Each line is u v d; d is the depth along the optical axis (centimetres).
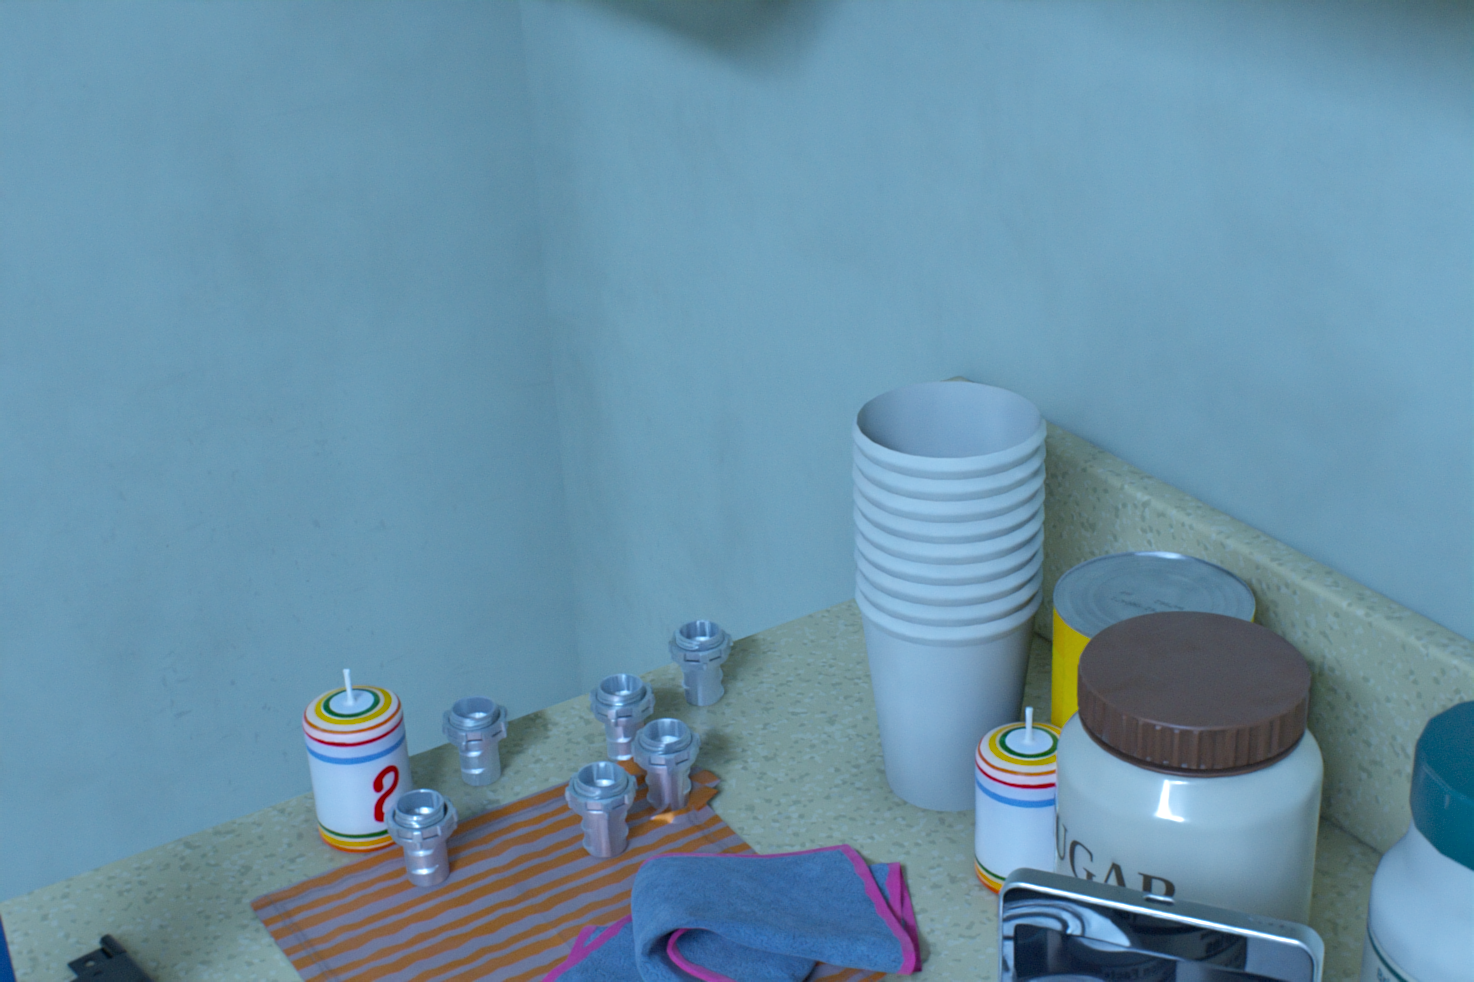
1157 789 70.7
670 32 118.2
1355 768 83.9
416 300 136.9
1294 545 86.4
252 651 139.8
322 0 126.4
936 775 87.1
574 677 154.8
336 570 140.9
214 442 133.0
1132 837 71.2
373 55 129.4
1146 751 70.4
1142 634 74.6
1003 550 81.9
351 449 138.3
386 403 138.5
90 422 128.2
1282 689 71.0
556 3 129.1
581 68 128.6
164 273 127.3
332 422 136.9
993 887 83.0
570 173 133.8
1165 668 72.5
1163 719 69.7
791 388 117.6
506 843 87.2
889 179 103.9
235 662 139.4
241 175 127.7
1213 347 87.3
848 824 87.6
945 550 81.5
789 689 97.0
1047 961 58.0
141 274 126.6
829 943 77.4
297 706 143.1
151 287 127.2
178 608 135.8
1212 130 83.9
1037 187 94.3
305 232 131.2
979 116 96.4
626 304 132.1
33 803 135.3
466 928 82.5
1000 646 84.1
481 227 137.5
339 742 84.8
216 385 131.7
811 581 121.6
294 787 145.3
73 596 131.6
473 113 134.3
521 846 87.0
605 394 138.3
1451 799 60.5
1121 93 87.9
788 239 113.5
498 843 87.3
